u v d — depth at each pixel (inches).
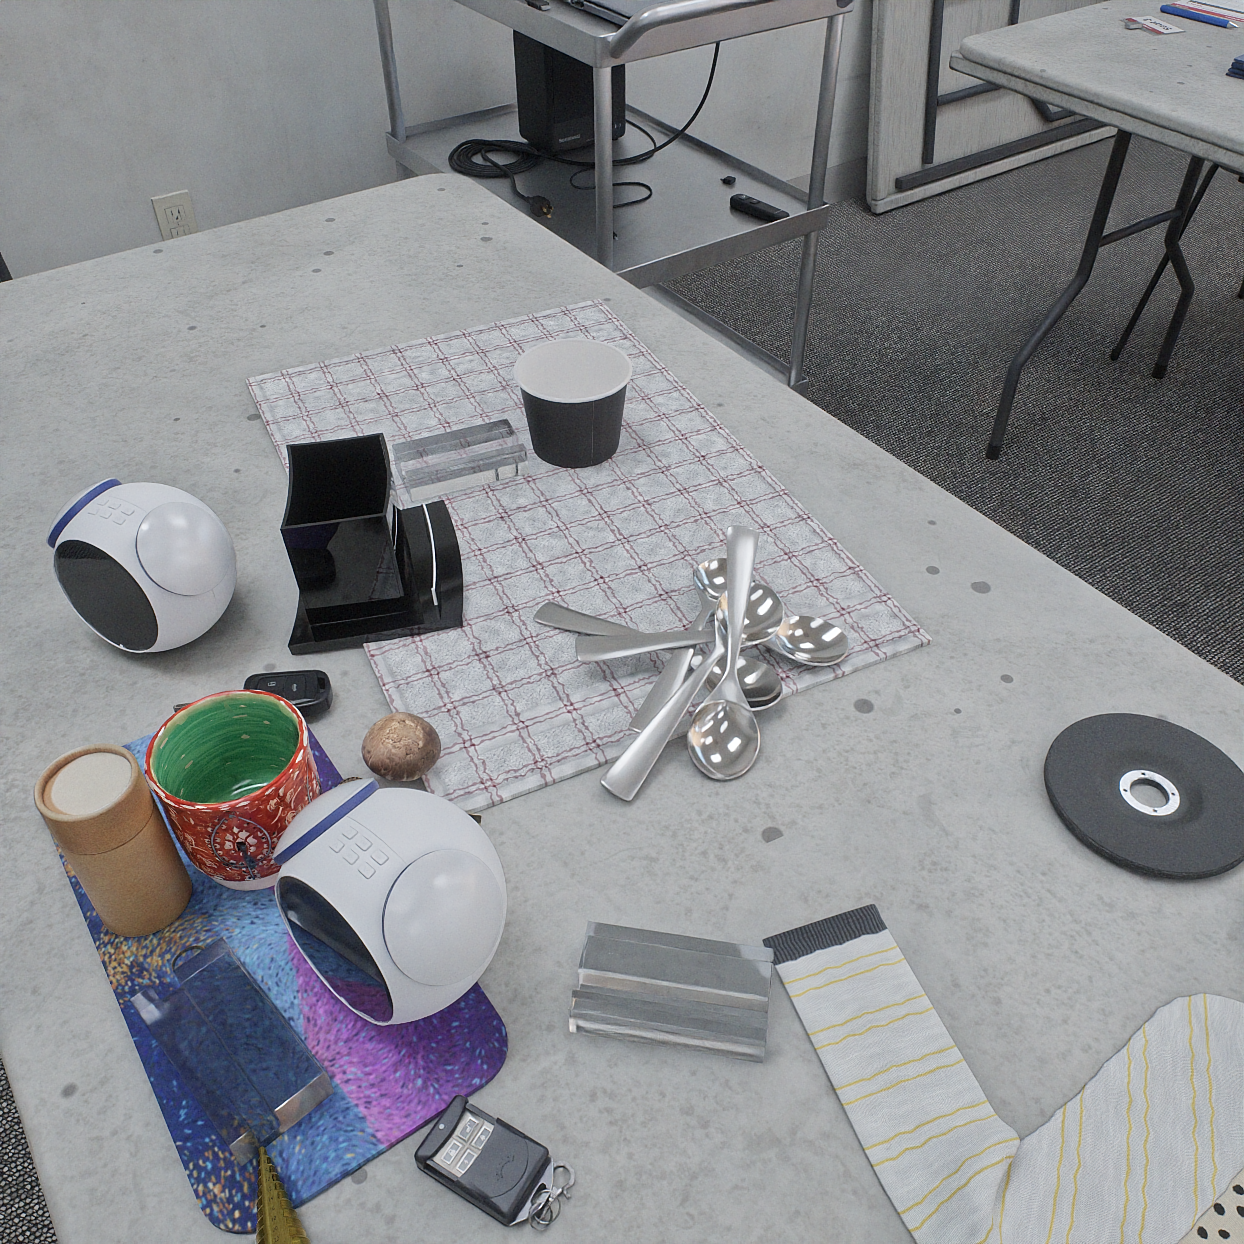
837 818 27.07
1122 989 23.80
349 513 33.52
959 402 94.39
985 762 28.33
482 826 26.92
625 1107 22.00
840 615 32.04
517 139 83.82
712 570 33.07
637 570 33.53
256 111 84.10
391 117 81.98
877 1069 22.45
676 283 110.20
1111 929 24.85
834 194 123.82
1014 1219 20.39
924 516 35.68
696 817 27.10
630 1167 21.17
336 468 32.38
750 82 108.95
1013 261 113.55
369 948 20.38
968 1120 21.63
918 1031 23.03
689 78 104.65
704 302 107.34
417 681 30.20
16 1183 48.84
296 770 23.78
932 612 32.40
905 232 118.56
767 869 26.01
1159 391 95.58
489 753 28.36
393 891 20.31
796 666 30.58
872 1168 21.15
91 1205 20.70
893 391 95.67
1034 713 29.54
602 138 61.27
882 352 100.43
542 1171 20.89
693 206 74.95
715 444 38.35
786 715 29.50
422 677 30.31
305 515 31.82
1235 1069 22.28
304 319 45.14
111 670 30.76
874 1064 22.52
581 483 36.73
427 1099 21.96
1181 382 96.63
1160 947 24.52
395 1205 20.69
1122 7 76.91
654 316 45.26
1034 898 25.43
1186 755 27.97
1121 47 70.50
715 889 25.62
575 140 81.17
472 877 21.08
